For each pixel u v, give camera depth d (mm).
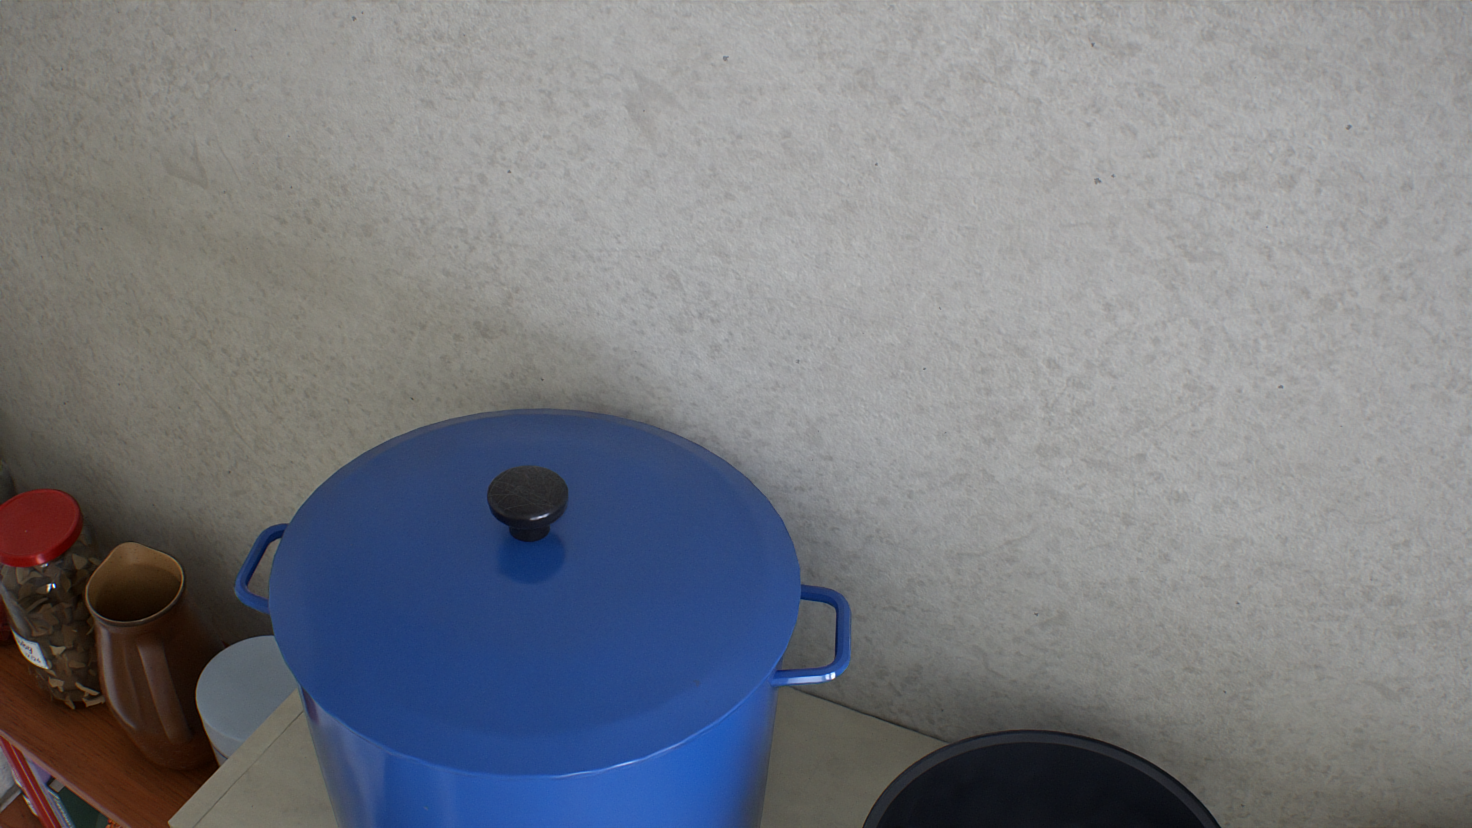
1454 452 563
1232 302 582
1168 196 570
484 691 548
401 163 763
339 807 629
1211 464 630
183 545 1135
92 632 1060
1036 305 630
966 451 693
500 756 529
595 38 660
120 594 1017
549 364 795
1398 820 689
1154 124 555
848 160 634
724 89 643
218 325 931
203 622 1019
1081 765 696
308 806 724
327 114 770
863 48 599
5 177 979
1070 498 679
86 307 1011
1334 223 538
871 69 603
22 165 957
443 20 695
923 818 701
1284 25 504
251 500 1033
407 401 873
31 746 1038
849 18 594
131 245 934
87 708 1091
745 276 697
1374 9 481
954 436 692
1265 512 629
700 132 663
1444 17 467
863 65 604
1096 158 577
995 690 775
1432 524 587
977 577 735
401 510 638
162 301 951
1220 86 532
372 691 546
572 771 529
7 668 1115
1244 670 685
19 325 1088
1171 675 710
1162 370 617
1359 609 631
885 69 600
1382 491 592
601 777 544
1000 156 598
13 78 905
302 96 771
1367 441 583
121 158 887
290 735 770
